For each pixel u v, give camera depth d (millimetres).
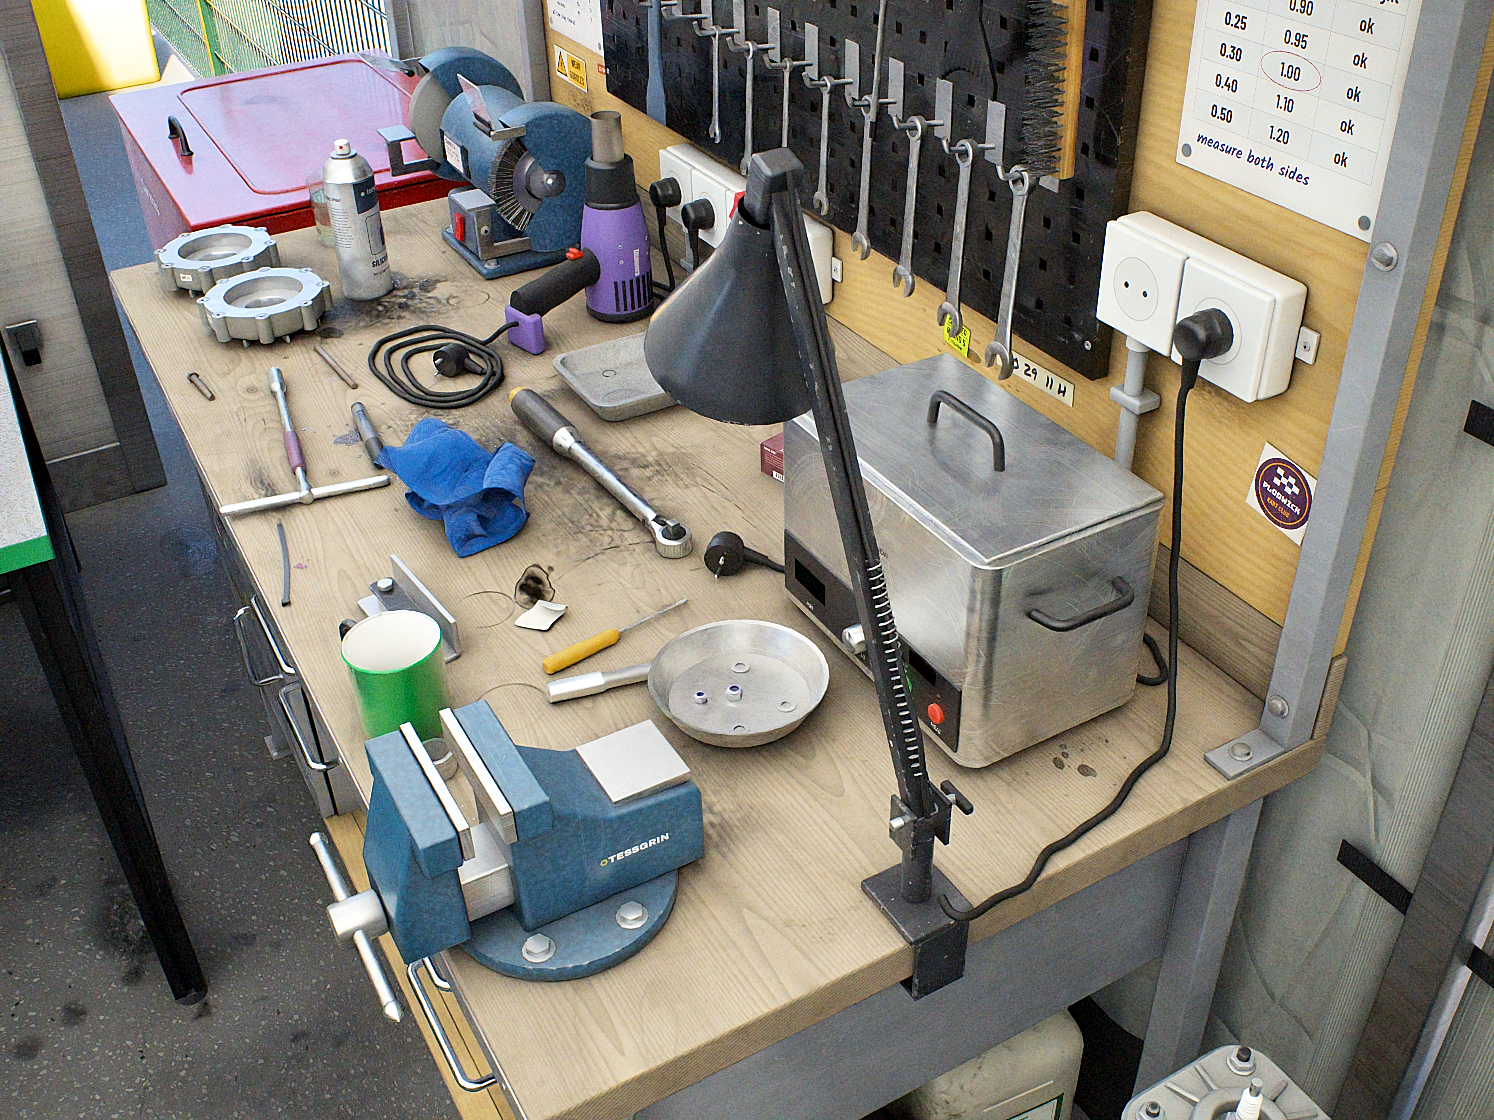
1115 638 1130
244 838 2315
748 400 961
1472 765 1058
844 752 1164
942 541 1047
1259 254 1053
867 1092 1217
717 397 961
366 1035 1997
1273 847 1357
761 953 998
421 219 2132
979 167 1285
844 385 1231
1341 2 921
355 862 1997
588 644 1266
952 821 1098
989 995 1239
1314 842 1304
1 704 2602
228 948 2128
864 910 1028
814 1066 1154
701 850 1043
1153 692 1215
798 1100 1167
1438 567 1084
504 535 1418
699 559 1391
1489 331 990
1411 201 889
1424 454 1072
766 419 973
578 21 2002
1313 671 1107
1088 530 1052
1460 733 1100
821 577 1236
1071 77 1095
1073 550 1048
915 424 1174
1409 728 1152
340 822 2061
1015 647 1070
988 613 1039
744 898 1039
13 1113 1897
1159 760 1147
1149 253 1094
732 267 928
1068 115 1113
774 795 1125
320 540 1433
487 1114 1665
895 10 1321
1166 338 1107
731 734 1130
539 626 1305
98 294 2937
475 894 973
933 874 1044
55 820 2354
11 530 1597
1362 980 1283
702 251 1886
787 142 1500
